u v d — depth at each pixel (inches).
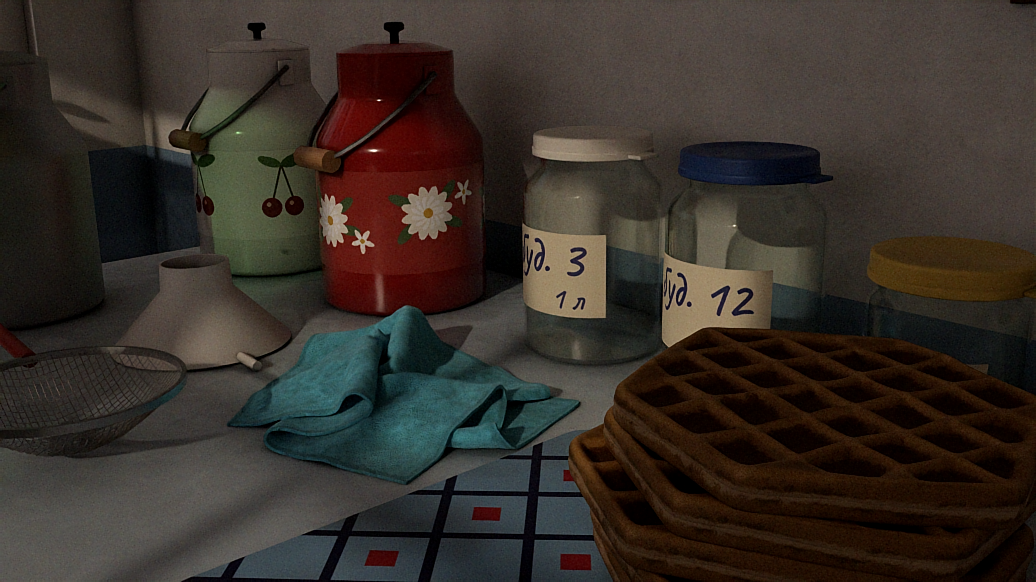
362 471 23.10
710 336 20.66
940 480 15.17
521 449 24.29
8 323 33.64
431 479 22.82
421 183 33.50
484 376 28.71
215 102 39.33
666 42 32.20
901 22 26.31
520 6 36.86
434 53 33.77
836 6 27.60
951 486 14.61
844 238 28.76
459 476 22.68
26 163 32.88
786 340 20.40
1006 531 15.48
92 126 62.56
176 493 22.32
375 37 43.95
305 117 39.59
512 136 38.51
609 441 18.30
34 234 33.46
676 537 15.73
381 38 43.64
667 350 19.54
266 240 39.69
